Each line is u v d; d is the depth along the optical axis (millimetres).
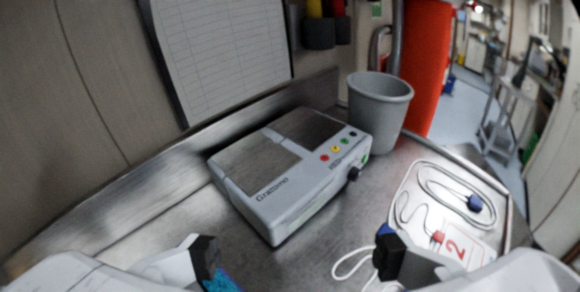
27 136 154
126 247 274
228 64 280
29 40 110
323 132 308
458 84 2160
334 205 277
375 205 260
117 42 189
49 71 147
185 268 82
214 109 303
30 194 177
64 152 200
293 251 239
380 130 294
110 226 266
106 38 177
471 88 2028
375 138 308
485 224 165
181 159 299
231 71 289
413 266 58
